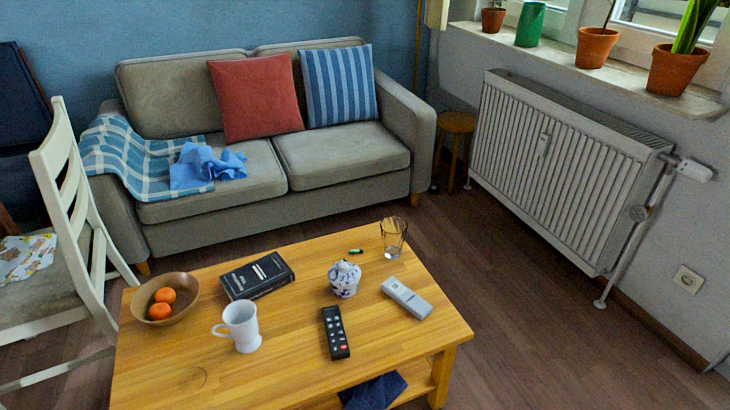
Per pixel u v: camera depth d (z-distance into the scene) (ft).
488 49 6.866
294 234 6.790
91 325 5.284
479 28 6.607
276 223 6.241
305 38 7.476
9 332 3.628
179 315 3.490
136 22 6.337
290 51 6.625
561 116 5.206
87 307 3.833
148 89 6.036
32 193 5.464
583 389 4.547
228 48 7.058
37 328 3.730
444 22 6.534
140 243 5.488
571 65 4.947
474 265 6.172
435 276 5.986
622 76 4.601
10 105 5.918
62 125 3.601
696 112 3.750
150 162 5.712
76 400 4.462
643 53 4.813
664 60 3.908
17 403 4.436
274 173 5.802
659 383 4.603
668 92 4.050
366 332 3.558
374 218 7.143
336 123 6.967
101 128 5.482
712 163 4.108
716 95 4.104
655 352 4.930
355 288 3.859
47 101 6.327
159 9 6.361
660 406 4.387
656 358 4.863
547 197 5.812
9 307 3.612
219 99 6.168
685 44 3.861
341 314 3.720
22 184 5.496
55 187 3.191
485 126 6.770
